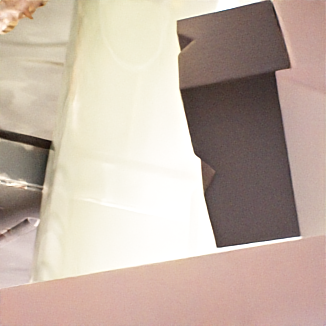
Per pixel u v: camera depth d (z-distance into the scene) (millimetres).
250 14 77
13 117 333
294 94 65
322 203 69
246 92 68
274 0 78
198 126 70
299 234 76
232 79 67
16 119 334
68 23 255
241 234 77
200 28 77
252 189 74
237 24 76
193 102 69
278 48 70
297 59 67
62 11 248
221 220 76
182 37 76
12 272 612
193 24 78
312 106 64
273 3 78
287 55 70
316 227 72
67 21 254
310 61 66
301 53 68
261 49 70
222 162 72
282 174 73
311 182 69
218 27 76
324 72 64
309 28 71
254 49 71
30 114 328
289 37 71
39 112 326
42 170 411
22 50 275
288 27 73
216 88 68
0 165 401
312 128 65
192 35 76
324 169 66
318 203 70
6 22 193
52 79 295
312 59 67
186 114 69
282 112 68
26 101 316
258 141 71
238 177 73
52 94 308
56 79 295
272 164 72
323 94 61
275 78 67
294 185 72
